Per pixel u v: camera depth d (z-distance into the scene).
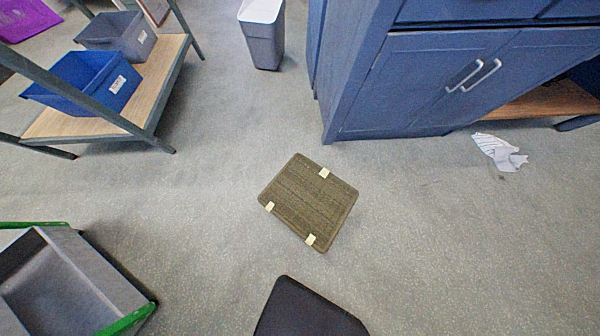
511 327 0.570
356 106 0.613
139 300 0.525
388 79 0.501
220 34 1.488
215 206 0.760
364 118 0.693
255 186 0.807
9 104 1.057
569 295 0.613
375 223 0.729
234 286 0.619
